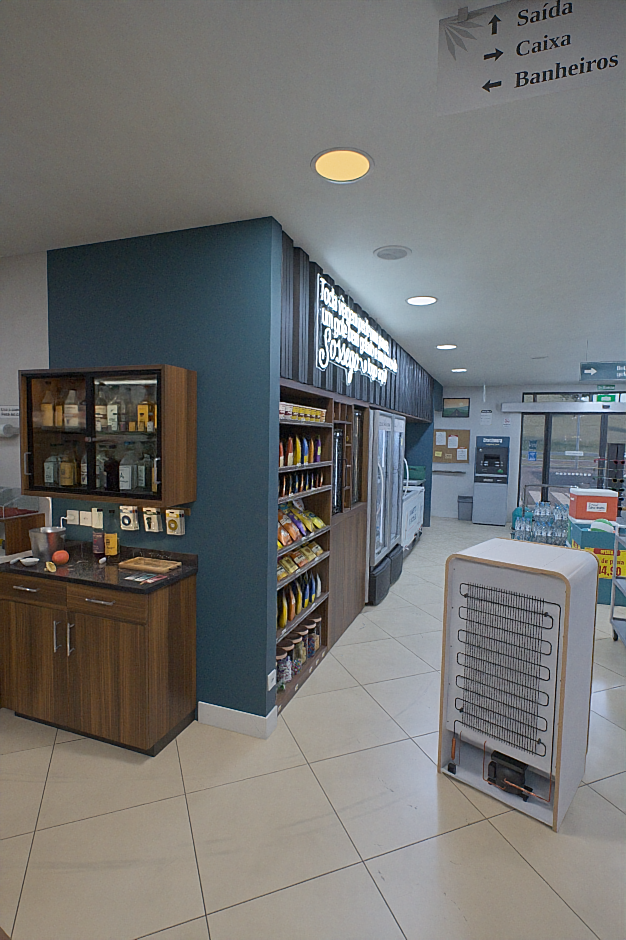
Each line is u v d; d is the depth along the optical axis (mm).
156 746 2467
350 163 1950
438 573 5929
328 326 3205
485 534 8442
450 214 2381
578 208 2294
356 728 2735
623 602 4856
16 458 3152
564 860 1899
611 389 9063
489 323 4585
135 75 1498
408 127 1722
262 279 2473
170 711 2547
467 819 2095
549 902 1725
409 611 4604
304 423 3011
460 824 2067
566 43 1168
